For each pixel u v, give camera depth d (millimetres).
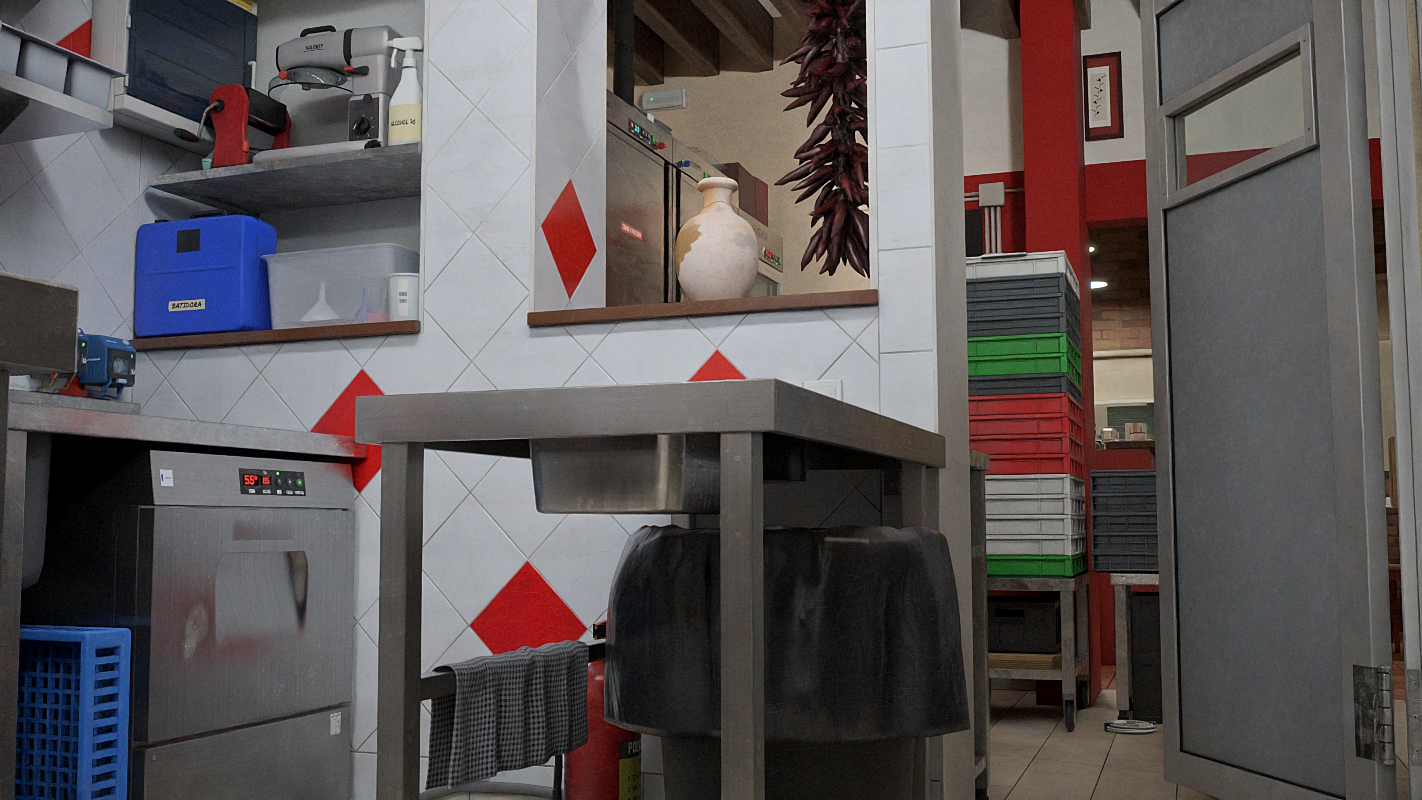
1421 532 2271
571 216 2966
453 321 2850
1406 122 2277
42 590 2384
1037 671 4235
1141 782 3381
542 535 2733
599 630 2490
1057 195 4972
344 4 3424
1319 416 2519
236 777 2485
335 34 3128
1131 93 5291
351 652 2832
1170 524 3006
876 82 2550
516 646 2735
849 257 2854
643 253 4144
